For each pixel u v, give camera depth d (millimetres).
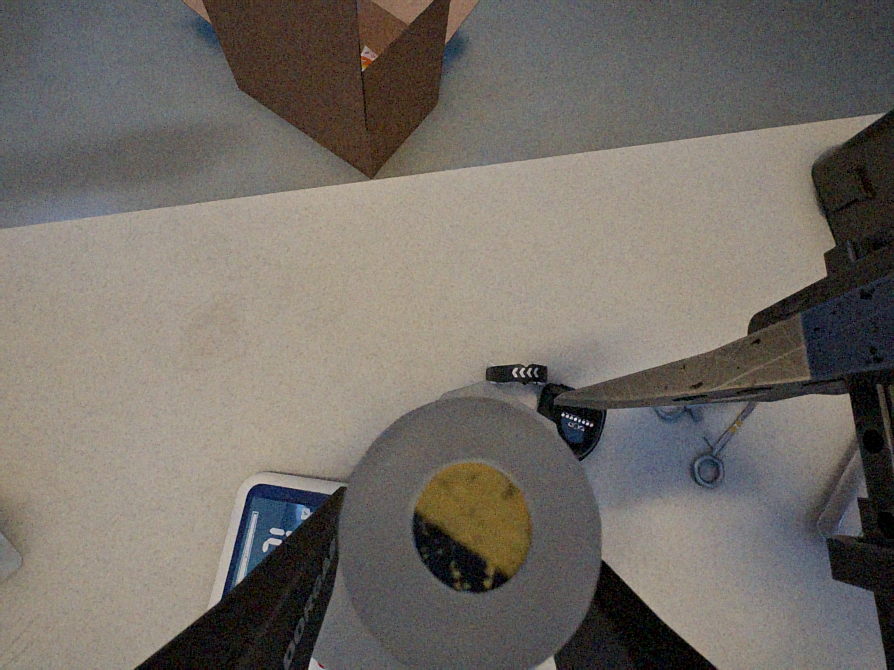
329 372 330
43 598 274
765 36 1553
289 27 893
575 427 320
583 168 405
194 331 326
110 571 282
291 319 337
